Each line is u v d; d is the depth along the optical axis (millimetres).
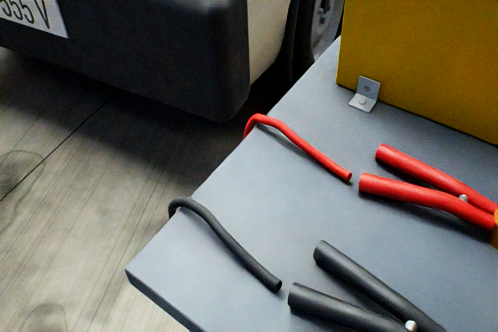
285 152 415
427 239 344
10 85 1934
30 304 1222
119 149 1630
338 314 288
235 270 332
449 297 311
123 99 1834
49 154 1627
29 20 1275
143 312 1192
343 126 437
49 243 1358
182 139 1654
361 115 447
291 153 414
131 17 1073
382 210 365
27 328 1175
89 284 1256
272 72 1576
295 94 474
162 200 1456
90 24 1164
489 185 378
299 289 302
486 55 368
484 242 340
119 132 1695
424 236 346
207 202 378
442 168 394
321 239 348
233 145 1621
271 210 369
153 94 1212
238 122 1707
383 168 396
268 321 304
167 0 992
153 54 1115
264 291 320
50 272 1288
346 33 438
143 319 1179
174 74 1121
